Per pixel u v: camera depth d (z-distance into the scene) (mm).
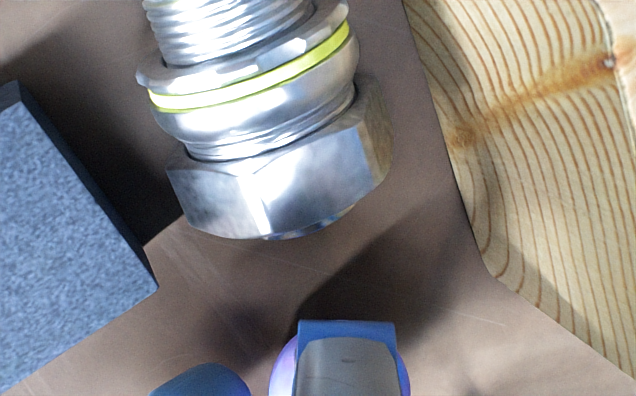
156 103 192
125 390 239
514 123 199
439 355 267
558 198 194
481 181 233
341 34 189
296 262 244
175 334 239
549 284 220
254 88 179
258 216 188
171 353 240
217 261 237
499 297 268
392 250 252
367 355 155
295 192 188
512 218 224
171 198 228
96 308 203
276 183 186
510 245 233
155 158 224
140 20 213
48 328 201
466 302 265
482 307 267
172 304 236
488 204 235
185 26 181
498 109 204
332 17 187
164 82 183
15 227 192
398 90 239
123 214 225
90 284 201
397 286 256
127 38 213
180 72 184
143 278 204
